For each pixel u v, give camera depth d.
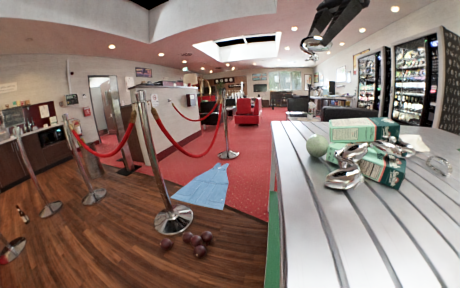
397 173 0.155
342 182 0.187
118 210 0.998
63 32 1.285
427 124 0.862
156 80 5.703
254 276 0.553
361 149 0.202
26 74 1.161
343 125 0.283
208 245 0.758
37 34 0.873
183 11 2.795
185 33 3.144
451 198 0.078
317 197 0.196
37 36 0.909
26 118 1.327
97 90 4.081
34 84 1.402
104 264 0.512
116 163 1.989
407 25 1.160
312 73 8.188
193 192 1.295
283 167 0.299
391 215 0.119
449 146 0.221
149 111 1.811
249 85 9.575
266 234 0.812
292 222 0.159
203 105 3.835
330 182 0.202
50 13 0.798
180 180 1.514
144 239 0.760
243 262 0.639
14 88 0.956
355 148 0.211
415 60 1.050
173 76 6.863
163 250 0.700
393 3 1.005
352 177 0.180
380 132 0.225
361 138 0.257
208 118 3.901
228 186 1.377
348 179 0.182
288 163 0.314
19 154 1.034
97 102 4.156
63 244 0.517
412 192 0.136
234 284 0.518
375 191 0.173
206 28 3.030
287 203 0.194
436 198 0.098
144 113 0.693
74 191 1.158
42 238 0.464
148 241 0.750
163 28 3.063
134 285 0.451
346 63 4.037
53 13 0.846
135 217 0.948
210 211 1.056
